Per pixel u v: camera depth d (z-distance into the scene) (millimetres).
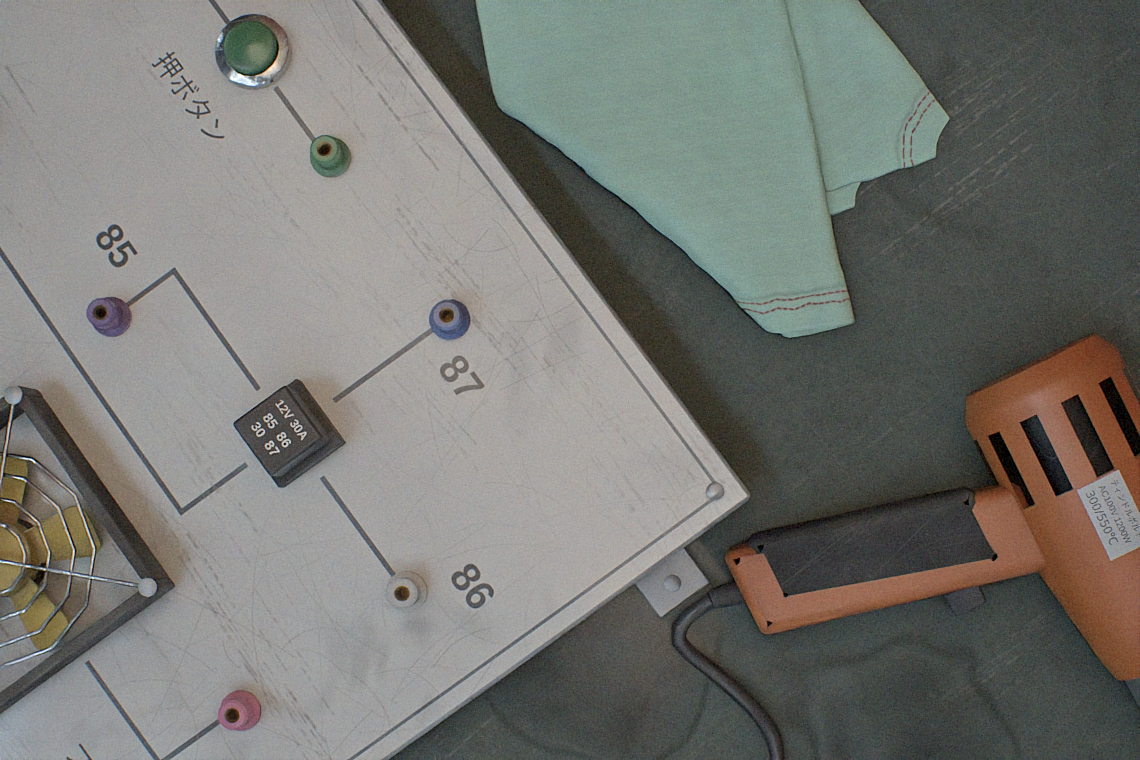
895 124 875
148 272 828
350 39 835
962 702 859
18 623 817
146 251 828
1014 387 802
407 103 833
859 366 870
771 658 860
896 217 875
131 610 788
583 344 825
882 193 876
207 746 813
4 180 831
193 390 824
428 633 816
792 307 860
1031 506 809
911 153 874
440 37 881
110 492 821
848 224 875
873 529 822
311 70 834
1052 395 794
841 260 873
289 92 833
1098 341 812
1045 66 880
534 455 822
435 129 832
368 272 828
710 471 821
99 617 817
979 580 819
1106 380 807
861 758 857
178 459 822
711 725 858
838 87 875
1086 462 792
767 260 858
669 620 862
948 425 868
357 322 826
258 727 813
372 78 834
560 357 825
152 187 830
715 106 865
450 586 818
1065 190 876
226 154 831
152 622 817
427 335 826
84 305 827
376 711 814
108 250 828
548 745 858
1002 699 859
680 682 860
